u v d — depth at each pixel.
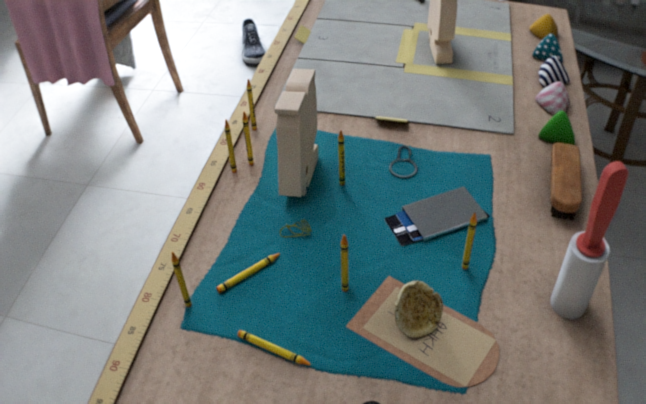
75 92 2.659
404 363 0.684
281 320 0.732
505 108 1.002
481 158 0.920
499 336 0.703
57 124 2.495
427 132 0.969
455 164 0.913
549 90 0.986
